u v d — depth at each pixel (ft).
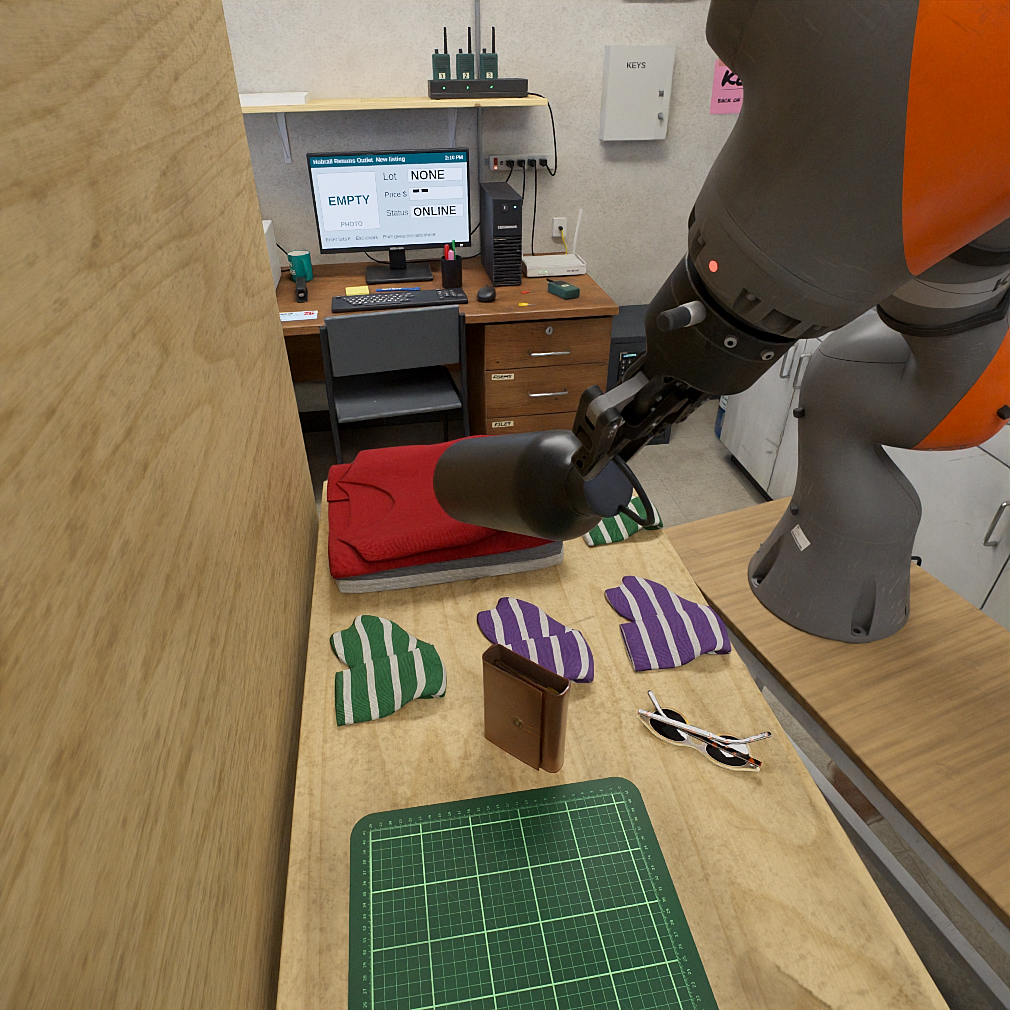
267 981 1.968
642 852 2.124
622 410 1.386
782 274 0.936
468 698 2.645
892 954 1.874
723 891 2.029
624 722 2.545
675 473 8.902
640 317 9.120
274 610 2.605
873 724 2.802
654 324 1.194
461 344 6.857
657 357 1.201
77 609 1.100
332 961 1.880
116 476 1.300
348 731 2.521
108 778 1.144
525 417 7.764
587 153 8.394
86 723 1.090
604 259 9.187
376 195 7.504
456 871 2.080
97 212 1.318
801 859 2.105
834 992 1.800
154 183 1.671
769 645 3.179
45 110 1.137
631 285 9.456
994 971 4.072
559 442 1.728
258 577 2.396
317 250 8.536
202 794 1.598
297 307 7.174
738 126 0.931
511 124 8.077
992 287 2.111
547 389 7.607
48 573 1.022
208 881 1.573
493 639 2.878
